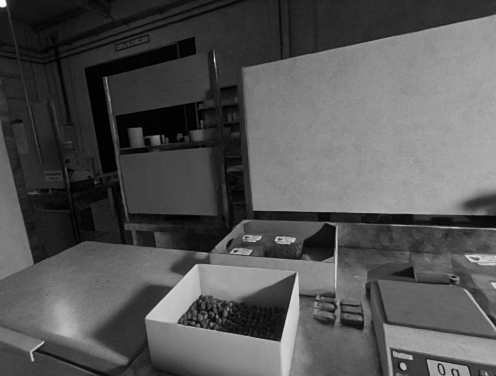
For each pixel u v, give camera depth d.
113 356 0.594
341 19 5.080
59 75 7.896
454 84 0.798
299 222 0.985
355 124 0.923
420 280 0.650
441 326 0.442
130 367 0.542
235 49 5.830
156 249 1.152
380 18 4.843
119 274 0.962
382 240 0.914
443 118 0.825
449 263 0.793
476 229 0.804
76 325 0.707
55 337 0.675
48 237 2.668
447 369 0.396
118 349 0.608
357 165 0.947
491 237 0.794
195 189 1.334
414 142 0.867
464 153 0.822
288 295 0.642
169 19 6.294
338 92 0.924
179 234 1.521
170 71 1.258
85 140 8.186
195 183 1.327
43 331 0.699
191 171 1.322
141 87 1.340
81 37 7.261
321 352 0.530
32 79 7.934
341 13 5.061
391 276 0.661
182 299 0.643
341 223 0.957
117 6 6.778
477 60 0.768
